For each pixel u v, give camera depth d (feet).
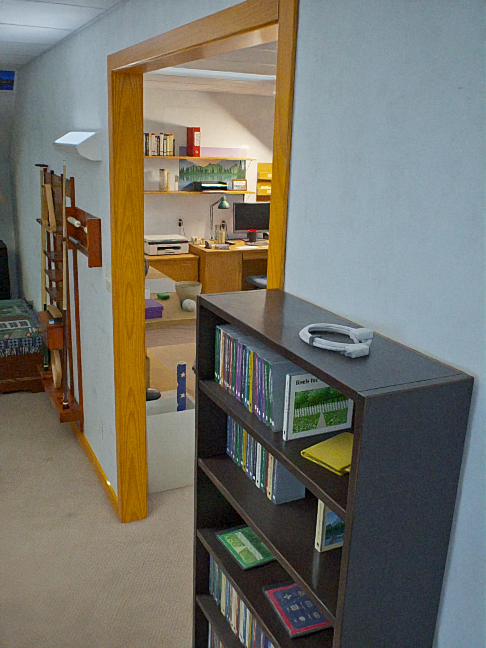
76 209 11.040
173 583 8.890
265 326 3.739
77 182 10.949
